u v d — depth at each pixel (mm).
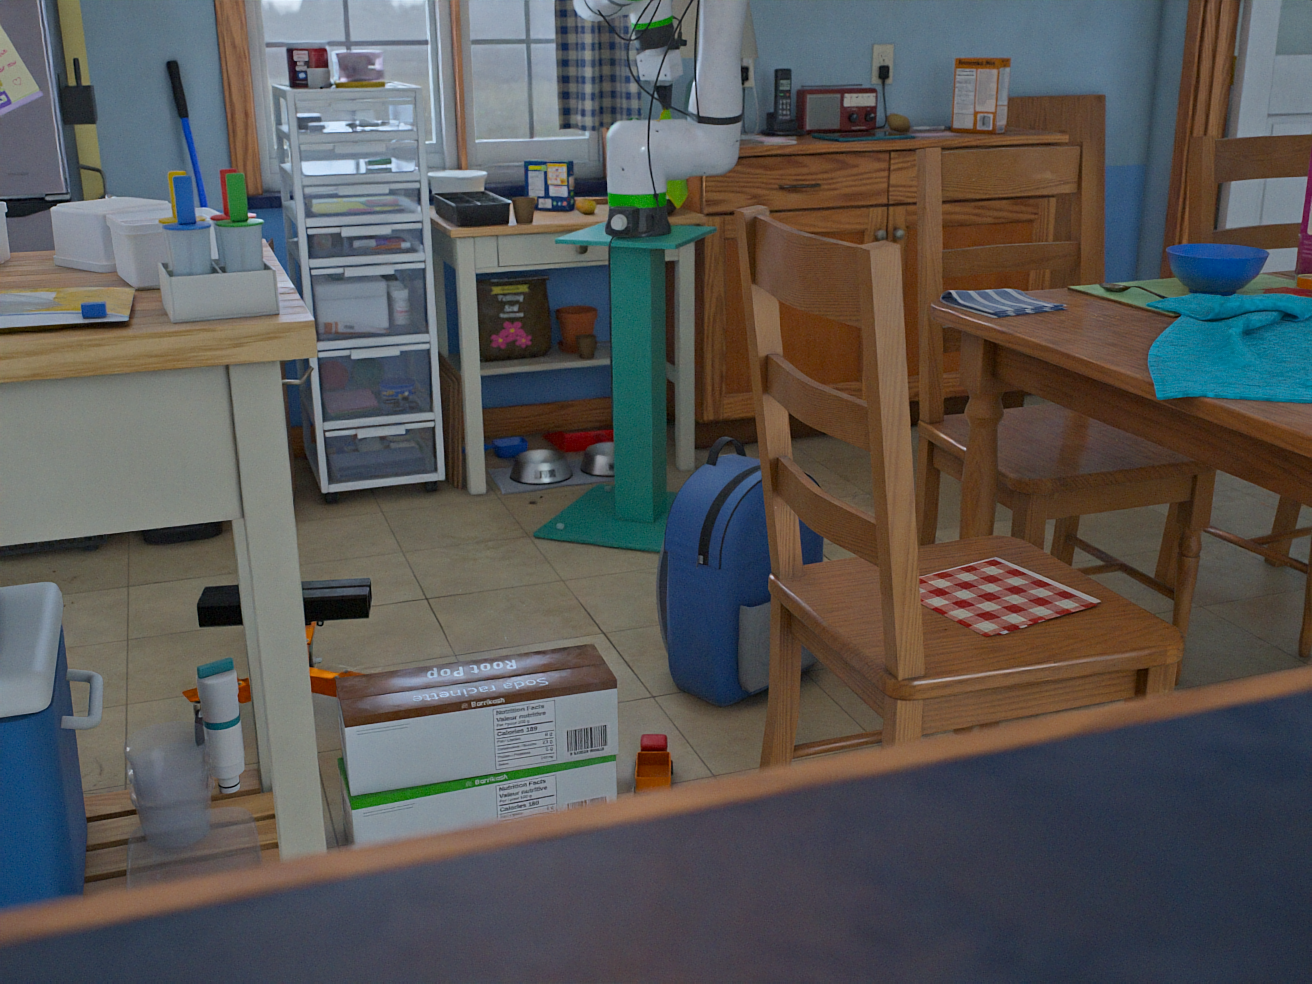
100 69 3594
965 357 2240
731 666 2512
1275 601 2984
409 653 2780
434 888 445
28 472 1380
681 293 3733
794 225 3890
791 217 3880
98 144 3644
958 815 483
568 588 3093
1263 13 4363
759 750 2396
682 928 424
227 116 3711
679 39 3560
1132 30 4535
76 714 2547
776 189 3841
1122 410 1916
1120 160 4666
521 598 3041
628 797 497
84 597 3071
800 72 4210
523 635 2857
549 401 4260
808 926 425
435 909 435
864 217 3953
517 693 2053
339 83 3382
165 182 3724
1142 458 2443
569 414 4281
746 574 2480
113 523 1421
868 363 1514
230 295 1393
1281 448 1646
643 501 3435
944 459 2643
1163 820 479
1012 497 2439
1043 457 2454
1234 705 558
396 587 3108
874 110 4163
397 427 3598
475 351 3596
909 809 487
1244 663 2699
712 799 495
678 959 410
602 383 4299
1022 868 453
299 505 3648
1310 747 526
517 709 2061
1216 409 1634
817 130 4131
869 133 4021
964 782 504
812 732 2455
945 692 1641
